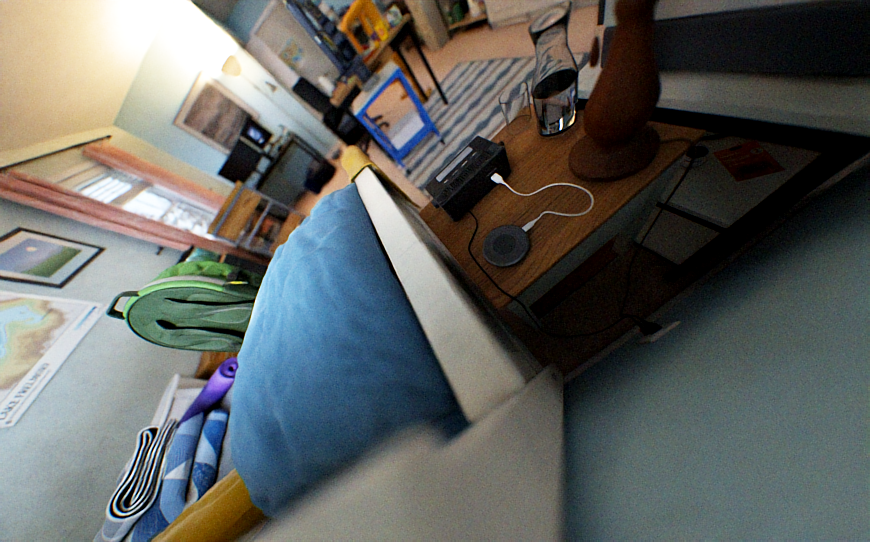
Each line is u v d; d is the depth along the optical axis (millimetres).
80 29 1503
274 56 3764
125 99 2415
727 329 206
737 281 337
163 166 2700
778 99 230
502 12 1878
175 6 2167
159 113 2631
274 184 3884
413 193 1737
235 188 1465
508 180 460
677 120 327
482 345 213
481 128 1545
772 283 226
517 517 71
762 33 218
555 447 150
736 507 69
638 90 230
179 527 287
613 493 115
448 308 254
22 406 936
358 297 291
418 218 927
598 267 644
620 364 393
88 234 1616
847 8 170
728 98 261
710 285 467
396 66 1248
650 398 191
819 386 87
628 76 224
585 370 621
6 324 1047
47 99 1589
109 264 1601
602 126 275
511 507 73
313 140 3720
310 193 3850
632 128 265
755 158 385
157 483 664
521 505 77
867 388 72
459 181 450
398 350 259
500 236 404
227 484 356
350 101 1652
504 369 192
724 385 134
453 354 227
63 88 1659
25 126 1550
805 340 117
